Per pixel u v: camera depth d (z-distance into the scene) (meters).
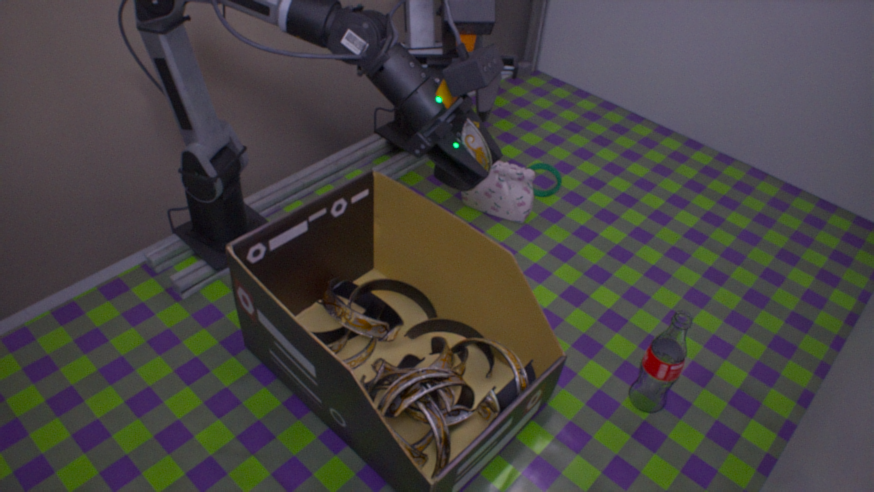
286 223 0.864
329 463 0.822
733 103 1.354
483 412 0.806
